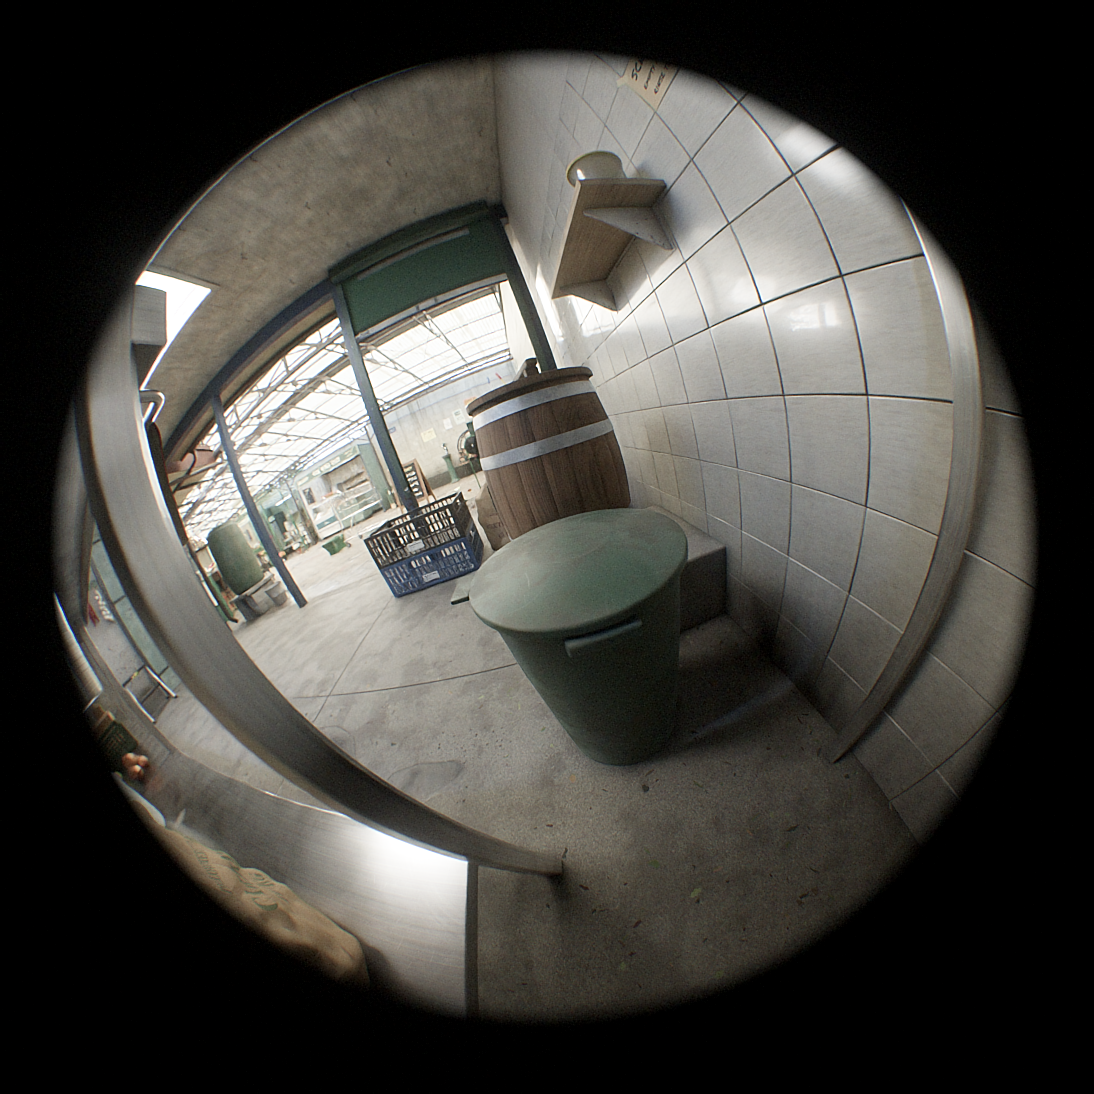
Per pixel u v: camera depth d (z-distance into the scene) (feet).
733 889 0.526
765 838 0.703
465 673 2.866
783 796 0.863
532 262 4.114
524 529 2.230
